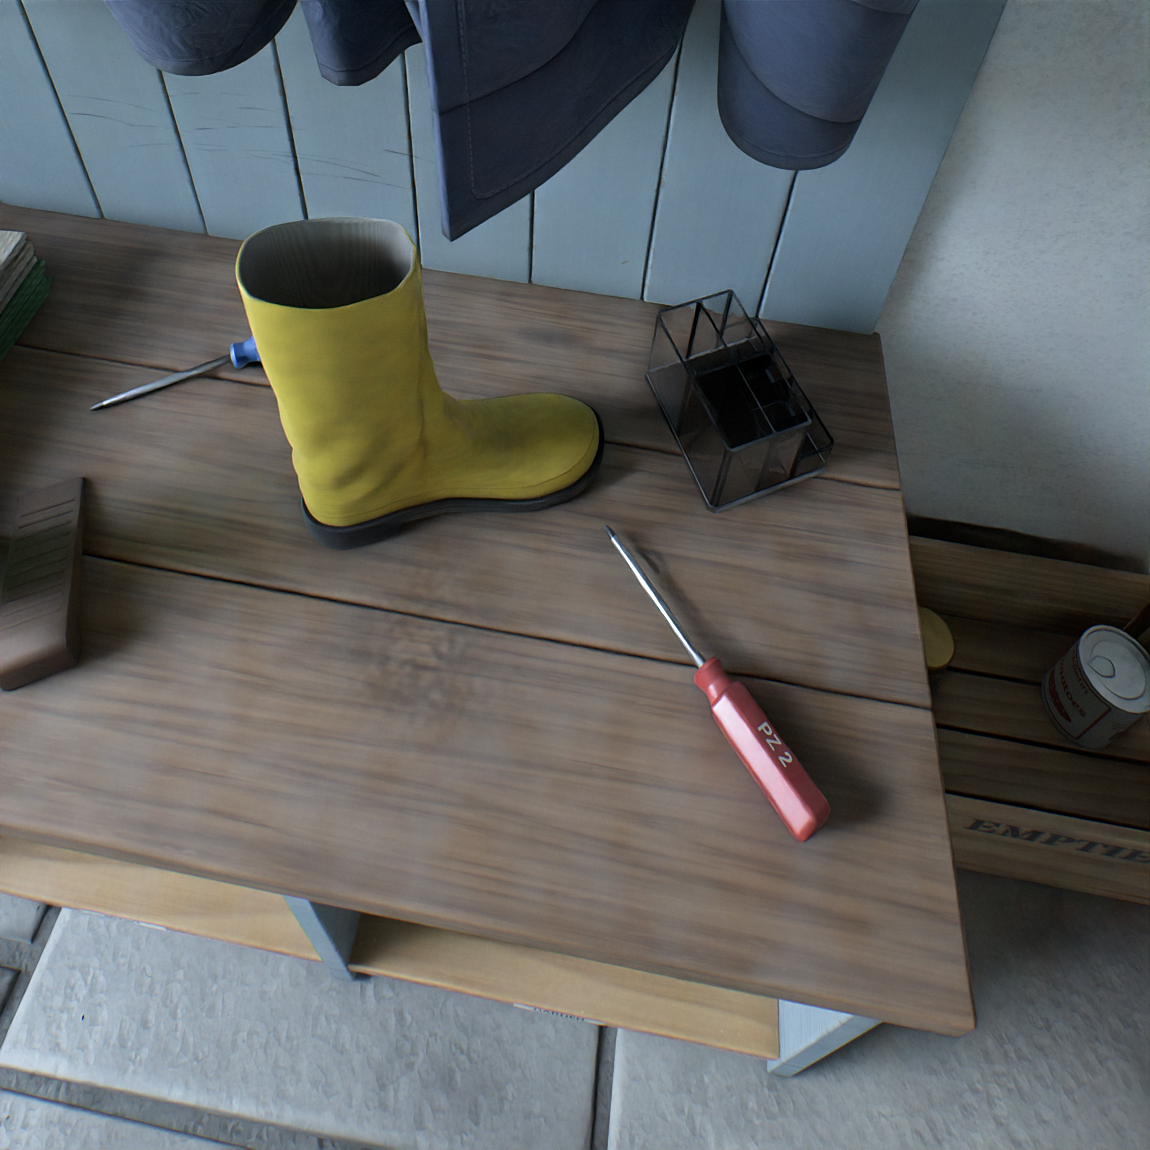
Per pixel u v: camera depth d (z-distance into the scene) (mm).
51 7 694
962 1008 465
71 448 672
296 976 779
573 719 555
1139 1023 782
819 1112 733
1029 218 698
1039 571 925
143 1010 759
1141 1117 739
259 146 752
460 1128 717
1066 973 804
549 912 486
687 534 646
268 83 708
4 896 809
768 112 462
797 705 567
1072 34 598
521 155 456
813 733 555
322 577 611
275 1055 743
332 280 545
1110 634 919
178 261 811
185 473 662
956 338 791
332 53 516
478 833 510
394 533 631
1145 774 912
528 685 568
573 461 651
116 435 682
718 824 519
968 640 1001
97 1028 749
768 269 753
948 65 609
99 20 694
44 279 769
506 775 531
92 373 721
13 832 509
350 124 722
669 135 681
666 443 699
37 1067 732
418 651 579
